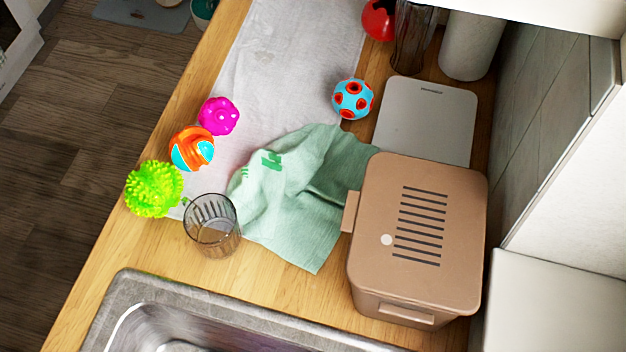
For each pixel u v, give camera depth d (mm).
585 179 592
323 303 870
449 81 1114
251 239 930
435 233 748
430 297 700
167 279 891
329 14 1222
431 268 721
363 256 732
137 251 922
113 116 2170
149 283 889
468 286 708
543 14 504
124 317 864
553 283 735
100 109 2190
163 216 936
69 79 2277
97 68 2308
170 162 1017
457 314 701
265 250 920
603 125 519
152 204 898
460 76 1103
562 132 589
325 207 948
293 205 958
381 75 1125
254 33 1193
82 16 2479
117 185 1999
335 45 1171
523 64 887
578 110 552
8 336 1709
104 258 916
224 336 906
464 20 995
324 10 1229
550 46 727
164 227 945
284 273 898
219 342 941
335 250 918
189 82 1121
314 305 868
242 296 878
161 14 2476
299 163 953
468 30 1005
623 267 716
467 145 1008
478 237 744
